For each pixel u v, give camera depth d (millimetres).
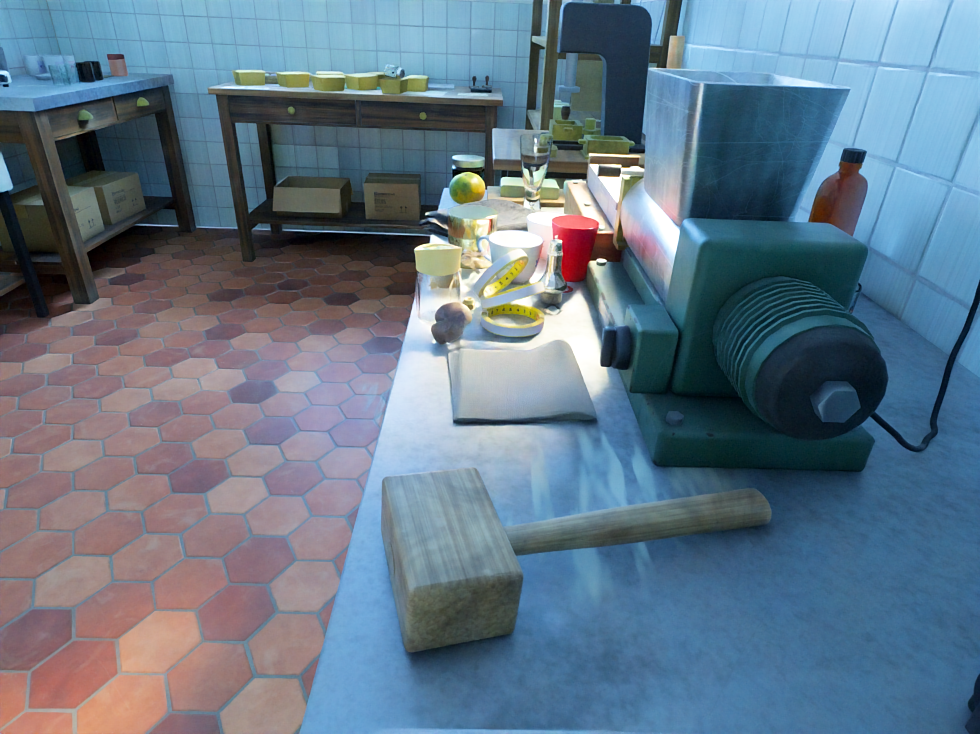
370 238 3878
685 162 615
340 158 3752
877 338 847
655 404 599
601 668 395
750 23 1484
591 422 640
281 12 3378
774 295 516
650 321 598
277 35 3432
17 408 2113
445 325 772
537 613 430
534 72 2795
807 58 1216
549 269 887
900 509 540
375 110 3059
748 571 471
